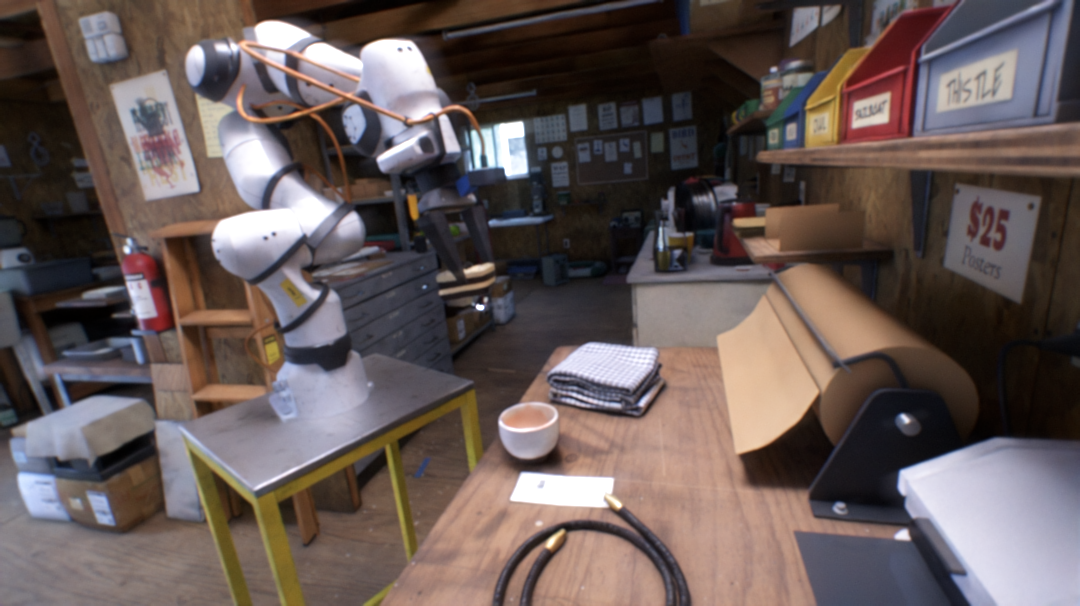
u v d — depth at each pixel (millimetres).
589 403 875
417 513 1999
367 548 1830
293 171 944
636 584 505
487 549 572
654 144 5904
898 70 357
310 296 901
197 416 1886
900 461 556
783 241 1062
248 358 1941
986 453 431
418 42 3456
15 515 2242
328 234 908
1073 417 533
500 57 3928
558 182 6325
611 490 655
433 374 1106
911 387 554
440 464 2331
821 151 516
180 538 1982
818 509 580
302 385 931
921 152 296
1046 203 569
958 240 752
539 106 6128
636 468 697
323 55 833
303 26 4877
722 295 1643
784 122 786
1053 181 557
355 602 1596
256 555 1848
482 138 683
